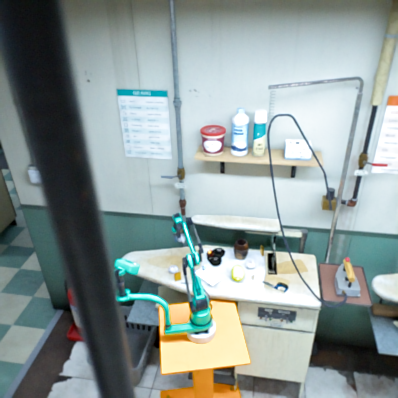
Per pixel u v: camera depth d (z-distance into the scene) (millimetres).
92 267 170
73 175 146
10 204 4052
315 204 2256
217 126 2065
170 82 2016
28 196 2580
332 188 2108
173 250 2337
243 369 2351
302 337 2118
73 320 3068
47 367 2719
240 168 2213
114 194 2455
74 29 1953
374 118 1858
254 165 2188
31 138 138
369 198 2180
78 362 2747
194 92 2023
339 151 2063
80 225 158
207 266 2210
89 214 158
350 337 2785
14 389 2581
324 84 1896
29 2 115
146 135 2194
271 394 2521
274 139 2087
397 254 2346
